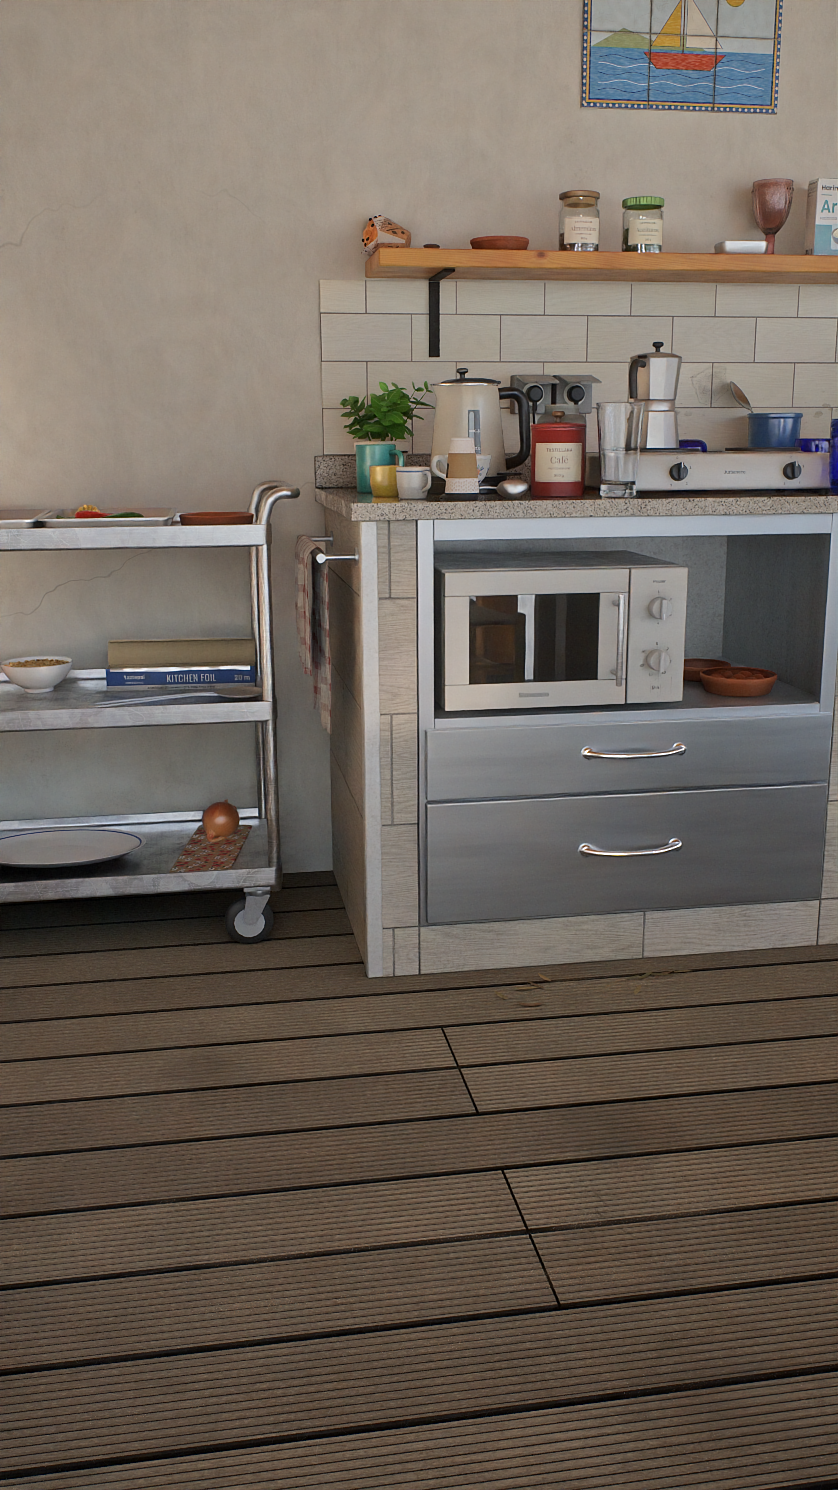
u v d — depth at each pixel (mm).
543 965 2586
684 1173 1860
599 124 2867
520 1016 2364
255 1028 2324
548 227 2900
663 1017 2356
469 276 2840
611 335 2969
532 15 2793
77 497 2864
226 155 2756
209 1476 1325
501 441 2629
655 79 2857
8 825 2973
